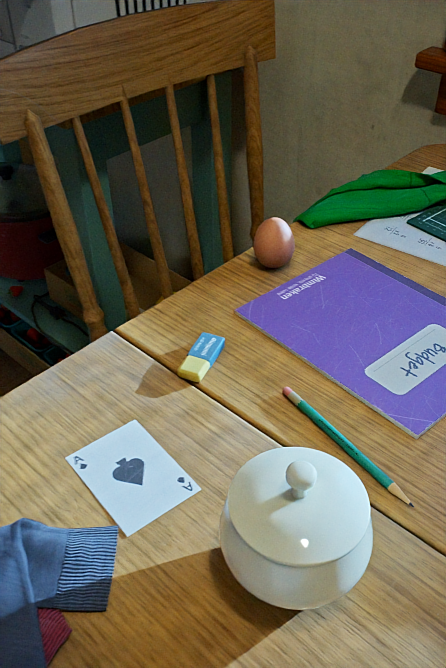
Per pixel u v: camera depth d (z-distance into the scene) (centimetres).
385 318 63.3
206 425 53.5
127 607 41.7
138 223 169.9
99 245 112.9
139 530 46.0
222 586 42.7
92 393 56.4
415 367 57.9
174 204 155.6
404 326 62.3
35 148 81.4
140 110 109.1
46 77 80.5
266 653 39.4
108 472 49.8
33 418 54.2
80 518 46.8
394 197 80.1
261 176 108.4
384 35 99.7
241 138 130.4
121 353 60.3
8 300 159.8
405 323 62.7
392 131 106.4
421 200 78.3
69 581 42.7
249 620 41.0
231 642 39.9
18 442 52.2
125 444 51.9
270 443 52.0
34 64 78.8
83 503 47.8
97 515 47.0
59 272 158.5
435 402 54.6
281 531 37.2
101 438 52.4
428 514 46.8
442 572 43.4
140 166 94.2
